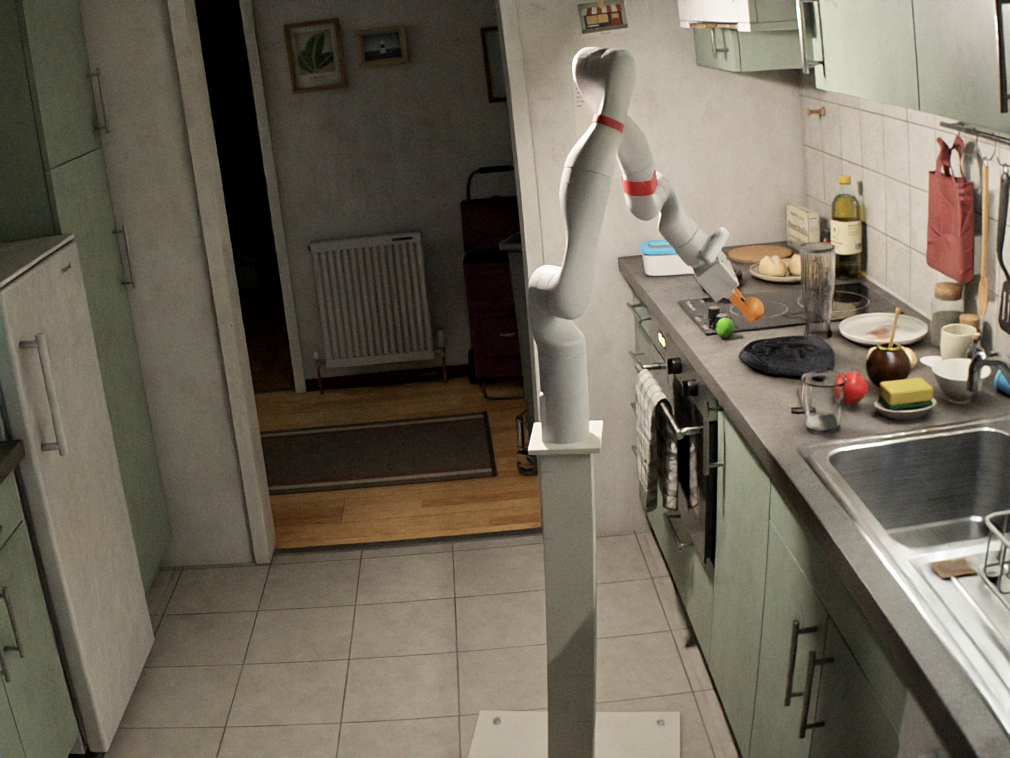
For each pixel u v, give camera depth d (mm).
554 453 1976
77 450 2634
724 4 2100
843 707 1408
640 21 2905
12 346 2305
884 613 1167
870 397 1804
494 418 4488
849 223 2480
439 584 3240
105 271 3166
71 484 2567
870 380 1880
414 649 2913
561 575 2063
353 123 4812
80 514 2604
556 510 2027
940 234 1926
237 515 3537
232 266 3406
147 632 3028
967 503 1604
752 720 1950
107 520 2799
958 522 1606
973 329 1788
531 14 2952
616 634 2791
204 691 2867
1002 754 867
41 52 2777
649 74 2943
